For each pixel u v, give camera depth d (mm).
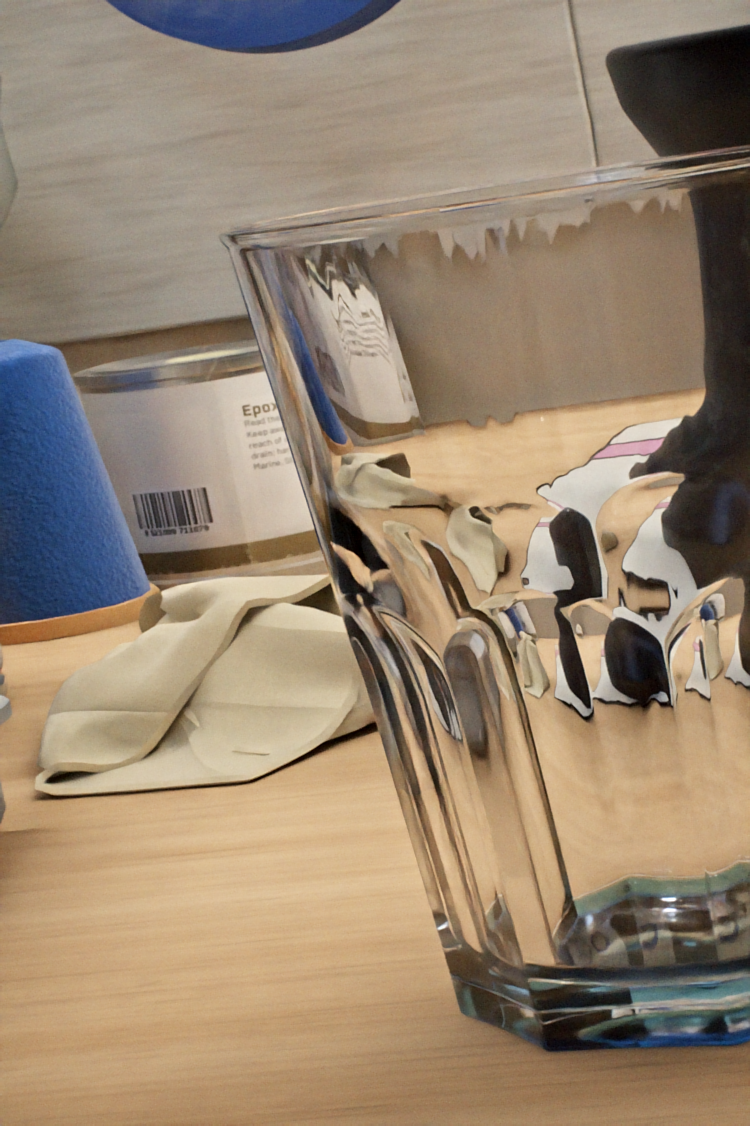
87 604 835
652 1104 377
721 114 591
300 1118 393
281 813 573
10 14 935
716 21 894
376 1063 411
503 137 914
